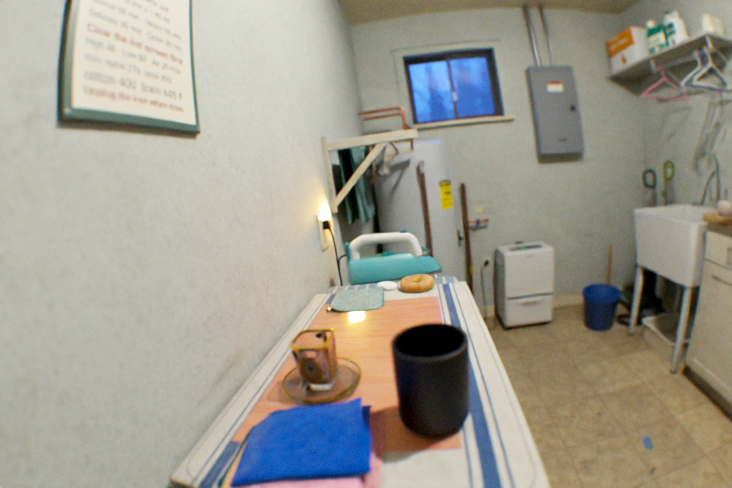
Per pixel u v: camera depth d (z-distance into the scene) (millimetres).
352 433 300
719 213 895
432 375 292
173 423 314
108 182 271
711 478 561
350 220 1205
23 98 159
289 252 746
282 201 734
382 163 1310
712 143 1233
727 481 497
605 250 2231
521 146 2172
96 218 255
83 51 210
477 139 2211
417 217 1850
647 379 1281
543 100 1973
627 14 1660
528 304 2113
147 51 305
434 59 2195
